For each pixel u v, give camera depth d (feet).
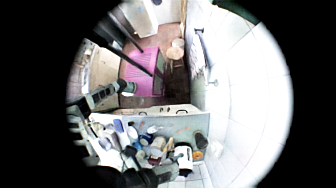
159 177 0.244
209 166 1.066
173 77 4.109
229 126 0.689
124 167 0.997
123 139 1.495
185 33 2.700
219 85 0.917
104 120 1.465
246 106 0.427
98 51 1.473
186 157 0.991
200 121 1.373
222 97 0.869
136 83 2.159
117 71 3.675
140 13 1.416
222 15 0.285
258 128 0.268
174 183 0.833
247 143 0.346
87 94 0.411
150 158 1.262
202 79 1.685
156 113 1.998
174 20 3.303
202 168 1.220
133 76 2.128
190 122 1.378
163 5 1.665
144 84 2.159
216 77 0.967
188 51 2.925
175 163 0.406
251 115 0.361
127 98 4.300
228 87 0.700
